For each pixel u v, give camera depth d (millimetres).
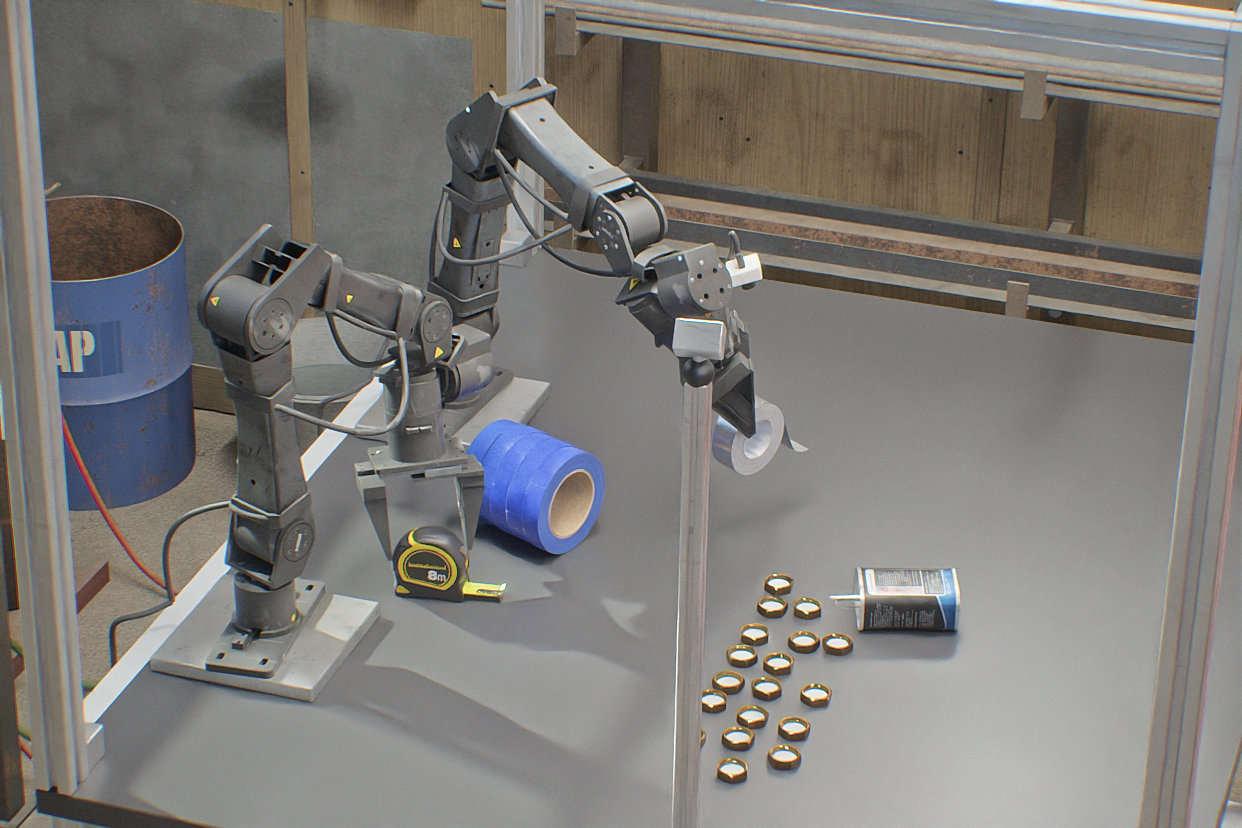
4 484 4991
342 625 3357
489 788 3121
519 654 3345
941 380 3940
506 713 3243
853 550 3556
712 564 3522
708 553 3544
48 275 2866
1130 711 3269
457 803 3097
